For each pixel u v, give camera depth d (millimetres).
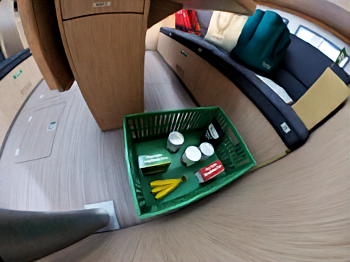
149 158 352
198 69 750
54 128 439
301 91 463
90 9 126
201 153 494
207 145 519
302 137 251
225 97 586
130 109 508
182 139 506
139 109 535
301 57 385
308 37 396
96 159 444
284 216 75
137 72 367
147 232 227
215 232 132
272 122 353
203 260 73
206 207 302
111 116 487
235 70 464
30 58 361
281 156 336
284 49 381
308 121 283
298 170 149
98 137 514
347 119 83
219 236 115
